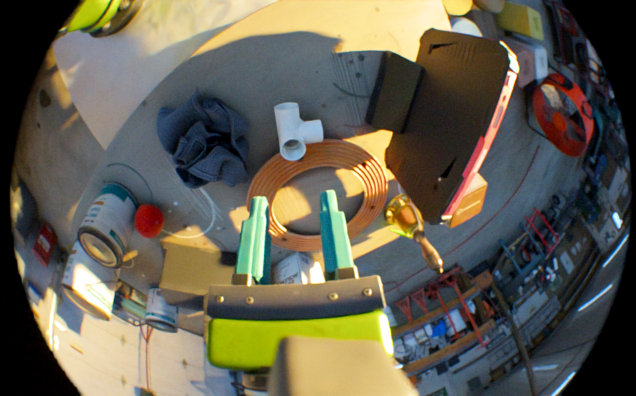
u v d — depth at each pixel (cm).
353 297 10.7
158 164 29.8
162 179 31.6
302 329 9.5
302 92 28.8
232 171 28.6
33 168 49.0
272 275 55.3
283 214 42.5
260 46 23.3
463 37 16.0
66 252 113.2
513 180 184.9
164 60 31.1
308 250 47.7
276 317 10.0
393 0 21.0
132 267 43.8
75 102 24.7
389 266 221.6
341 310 10.2
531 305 458.6
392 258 211.7
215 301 10.5
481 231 235.2
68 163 72.5
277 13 20.7
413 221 42.6
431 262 36.6
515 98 116.4
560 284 409.6
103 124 33.2
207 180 26.4
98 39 18.5
